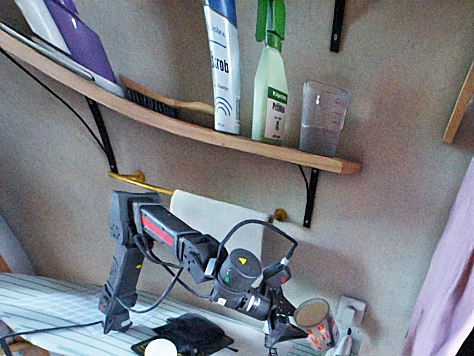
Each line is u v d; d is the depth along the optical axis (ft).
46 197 3.739
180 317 3.221
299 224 3.002
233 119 2.470
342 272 3.084
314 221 2.947
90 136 3.252
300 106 2.570
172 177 3.173
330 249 3.019
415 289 2.950
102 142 3.239
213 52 2.303
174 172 3.143
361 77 2.380
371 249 2.906
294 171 2.805
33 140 3.461
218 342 3.178
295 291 3.329
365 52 2.325
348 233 2.904
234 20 2.278
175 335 3.011
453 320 1.306
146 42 2.759
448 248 1.989
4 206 3.952
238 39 2.337
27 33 3.053
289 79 2.518
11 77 3.251
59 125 3.304
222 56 2.293
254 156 2.849
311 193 2.829
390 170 2.583
